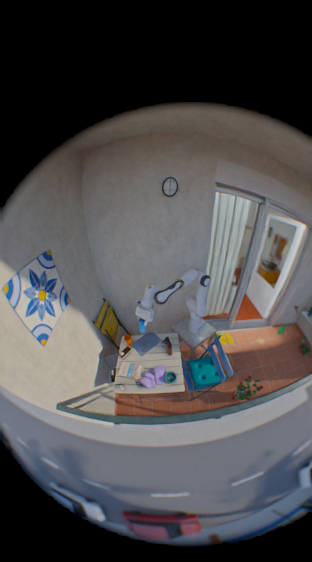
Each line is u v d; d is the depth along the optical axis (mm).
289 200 779
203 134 288
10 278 189
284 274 1896
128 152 359
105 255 1087
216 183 772
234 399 1520
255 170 582
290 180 570
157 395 1559
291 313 2294
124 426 1134
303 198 705
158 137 288
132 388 949
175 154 473
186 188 759
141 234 1029
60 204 362
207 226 1066
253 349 2139
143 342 1267
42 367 431
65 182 265
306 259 1427
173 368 1111
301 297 1978
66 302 724
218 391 1646
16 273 223
